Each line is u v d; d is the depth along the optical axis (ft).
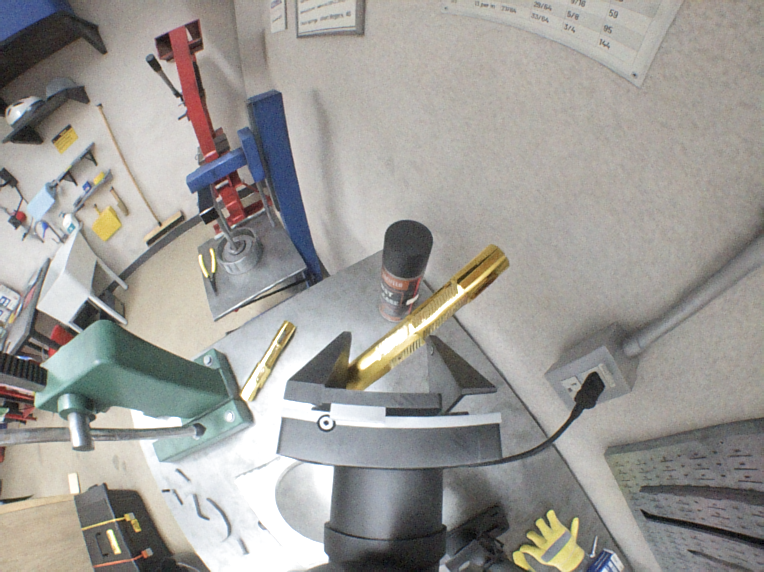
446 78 0.710
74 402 0.262
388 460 0.286
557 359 0.965
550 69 0.377
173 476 0.883
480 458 0.283
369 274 1.722
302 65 1.467
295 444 0.292
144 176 3.599
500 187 0.846
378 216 1.865
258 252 2.342
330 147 1.928
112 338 0.459
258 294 2.211
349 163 1.801
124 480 2.050
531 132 0.596
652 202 0.337
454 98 0.754
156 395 0.673
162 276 4.994
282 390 1.314
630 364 0.517
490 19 0.367
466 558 0.553
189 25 0.802
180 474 0.891
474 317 1.444
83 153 1.454
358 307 1.598
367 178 1.697
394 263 1.066
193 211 5.512
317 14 0.841
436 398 0.333
